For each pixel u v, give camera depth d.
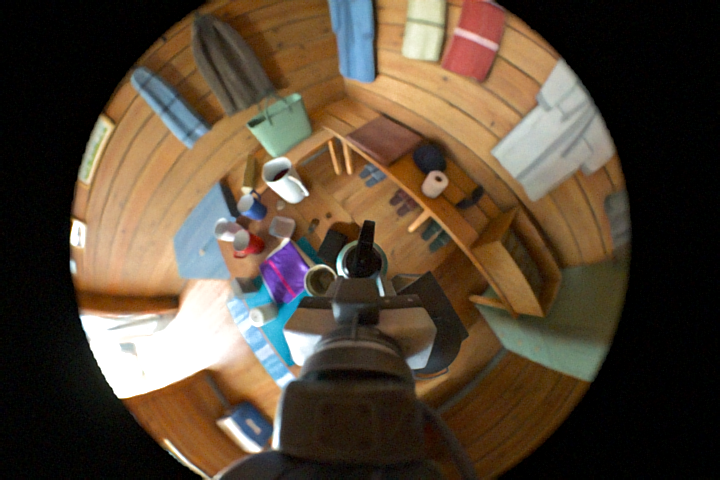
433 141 0.768
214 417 0.580
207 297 1.173
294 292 0.444
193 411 0.456
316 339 0.088
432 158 0.664
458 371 0.819
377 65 0.577
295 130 0.781
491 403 0.457
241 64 0.363
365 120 0.885
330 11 0.291
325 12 0.291
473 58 0.208
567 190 0.249
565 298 0.284
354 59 0.548
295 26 0.328
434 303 0.181
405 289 0.220
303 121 0.762
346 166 1.330
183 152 0.550
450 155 0.742
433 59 0.347
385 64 0.541
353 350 0.061
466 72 0.275
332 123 0.908
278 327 0.432
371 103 0.890
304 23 0.329
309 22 0.333
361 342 0.070
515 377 0.477
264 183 0.837
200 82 0.322
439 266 1.042
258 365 0.980
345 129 0.877
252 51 0.330
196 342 1.064
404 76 0.543
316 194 0.531
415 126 0.785
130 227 0.441
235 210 0.855
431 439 0.485
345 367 0.053
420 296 0.199
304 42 0.460
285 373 0.946
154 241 0.687
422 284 0.212
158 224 0.666
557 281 0.352
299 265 0.459
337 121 0.909
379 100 0.816
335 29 0.391
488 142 0.492
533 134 0.242
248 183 0.792
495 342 0.826
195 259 0.737
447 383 0.804
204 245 0.733
